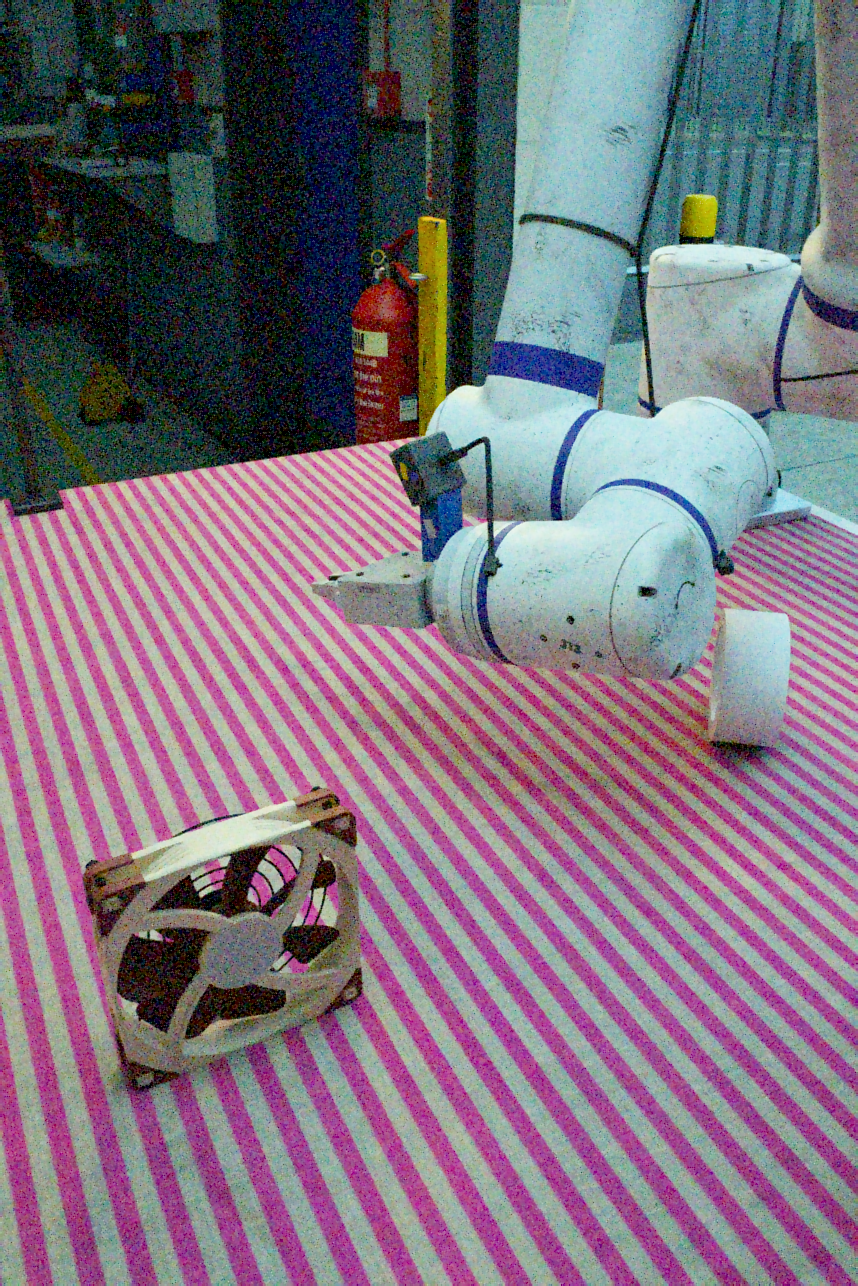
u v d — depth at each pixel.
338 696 0.941
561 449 0.771
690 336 1.188
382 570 0.814
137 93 3.565
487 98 1.844
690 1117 0.561
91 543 1.240
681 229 2.335
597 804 0.804
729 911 0.701
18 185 5.621
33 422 4.239
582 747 0.871
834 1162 0.535
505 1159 0.540
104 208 4.821
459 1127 0.557
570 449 0.768
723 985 0.644
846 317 1.043
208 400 3.979
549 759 0.856
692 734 0.887
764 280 1.150
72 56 4.576
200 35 3.223
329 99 2.921
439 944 0.676
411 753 0.864
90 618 1.073
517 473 0.788
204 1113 0.564
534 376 0.788
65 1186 0.525
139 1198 0.520
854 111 0.888
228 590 1.129
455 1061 0.595
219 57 3.119
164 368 4.458
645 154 0.776
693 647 0.681
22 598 1.113
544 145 0.785
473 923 0.693
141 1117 0.562
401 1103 0.571
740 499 0.736
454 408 0.824
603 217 0.770
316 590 0.870
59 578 1.156
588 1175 0.532
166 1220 0.510
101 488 1.401
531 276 0.786
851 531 1.279
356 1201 0.520
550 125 0.780
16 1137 0.549
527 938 0.680
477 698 0.938
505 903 0.709
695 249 1.236
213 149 3.277
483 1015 0.625
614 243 0.779
